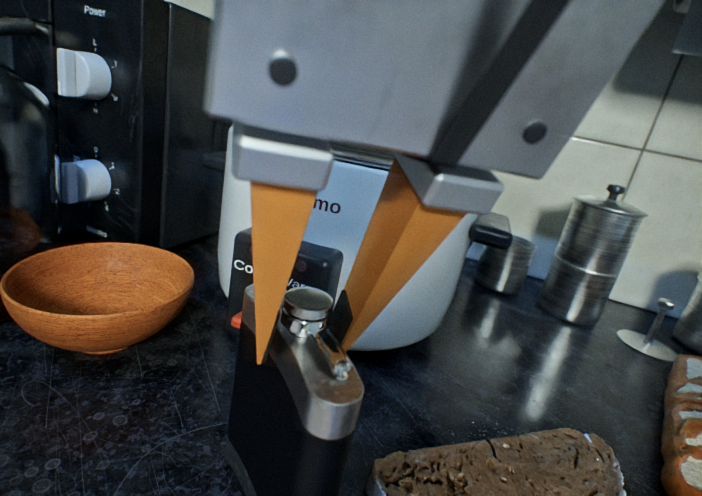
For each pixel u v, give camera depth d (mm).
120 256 342
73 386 254
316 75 84
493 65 85
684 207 544
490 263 534
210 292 398
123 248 342
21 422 224
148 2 333
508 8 83
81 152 390
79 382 258
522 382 353
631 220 446
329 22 78
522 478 235
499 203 622
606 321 520
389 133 97
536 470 241
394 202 139
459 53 87
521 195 609
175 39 368
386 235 143
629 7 89
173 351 304
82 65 337
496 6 83
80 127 383
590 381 376
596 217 456
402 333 321
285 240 123
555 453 258
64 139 394
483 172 124
